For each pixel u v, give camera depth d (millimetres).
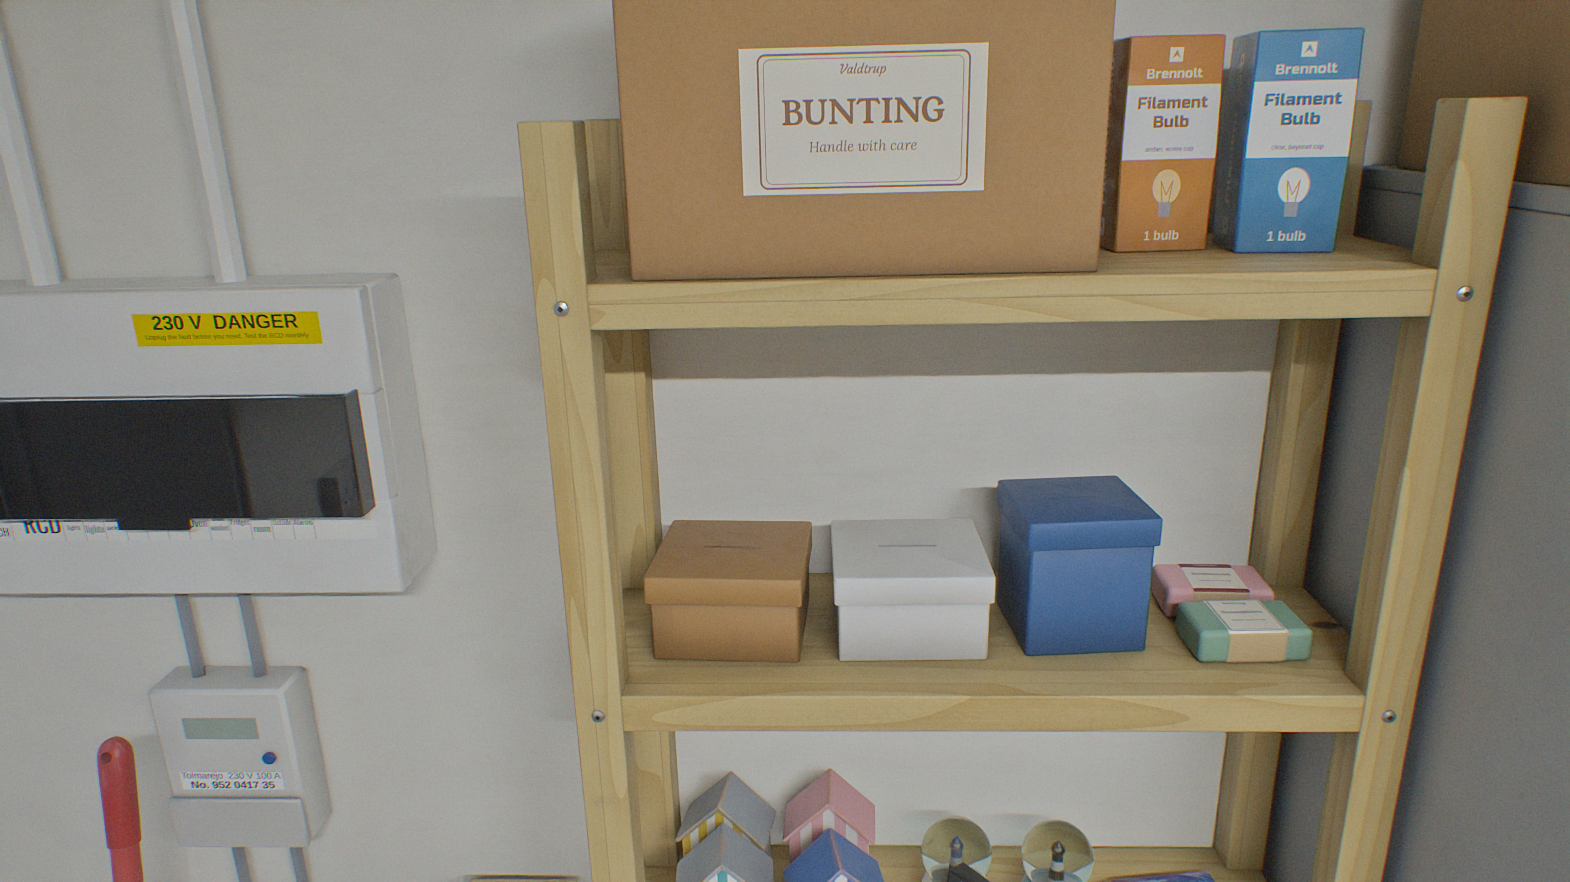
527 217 657
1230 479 927
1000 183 653
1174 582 862
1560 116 608
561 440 702
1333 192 714
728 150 650
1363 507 829
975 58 631
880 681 776
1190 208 744
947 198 657
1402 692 737
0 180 885
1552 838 615
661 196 660
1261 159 713
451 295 901
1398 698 739
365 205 880
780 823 1058
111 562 895
